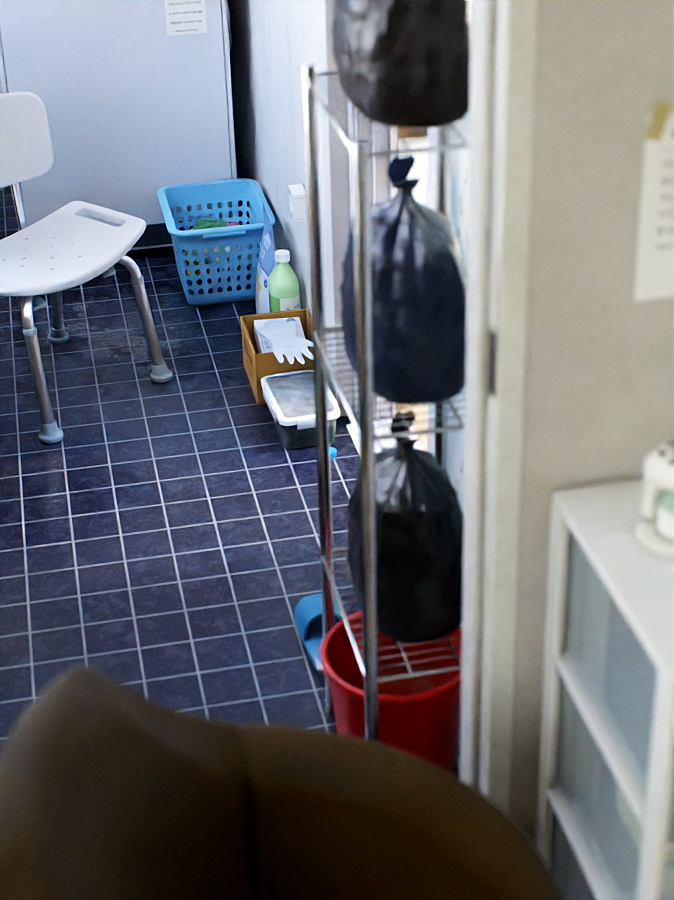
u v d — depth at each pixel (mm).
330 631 2587
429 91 1972
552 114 1618
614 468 1845
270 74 4105
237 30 4633
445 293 2135
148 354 4041
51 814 1282
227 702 2812
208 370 3954
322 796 1626
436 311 2133
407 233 2131
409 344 2135
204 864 1578
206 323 4195
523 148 1625
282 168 4097
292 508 3376
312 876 1684
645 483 1717
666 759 1549
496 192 1666
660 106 1640
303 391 3674
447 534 2330
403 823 1635
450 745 2559
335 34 2091
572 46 1588
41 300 3613
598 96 1620
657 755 1567
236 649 2947
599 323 1748
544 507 1850
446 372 2171
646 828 1626
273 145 4204
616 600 1633
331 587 2547
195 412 3762
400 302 2123
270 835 1656
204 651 2944
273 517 3346
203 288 4260
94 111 4339
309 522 3325
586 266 1710
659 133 1653
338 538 3269
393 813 1631
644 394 1805
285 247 4212
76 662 2923
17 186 3858
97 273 3679
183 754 1540
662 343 1778
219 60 4346
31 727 1352
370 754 1637
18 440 3663
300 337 3784
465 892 1676
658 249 1718
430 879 1672
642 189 1680
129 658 2930
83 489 3464
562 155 1642
